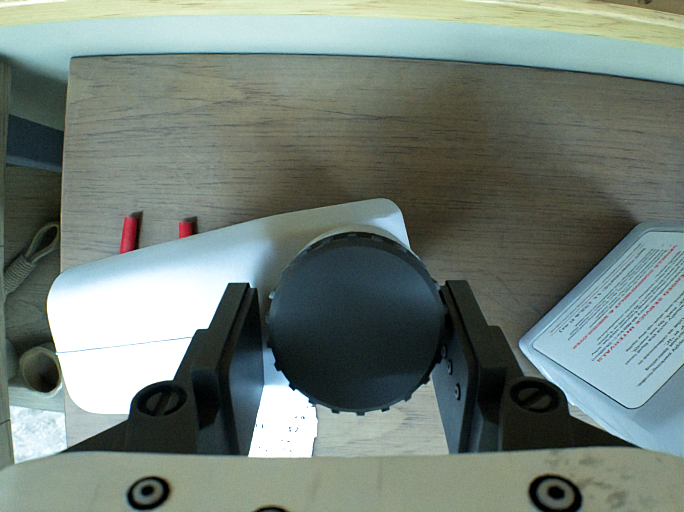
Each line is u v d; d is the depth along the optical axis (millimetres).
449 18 219
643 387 214
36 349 867
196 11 221
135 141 371
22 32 315
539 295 369
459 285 125
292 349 109
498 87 362
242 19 305
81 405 174
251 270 137
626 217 365
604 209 365
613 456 57
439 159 366
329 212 165
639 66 336
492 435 92
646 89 359
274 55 365
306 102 366
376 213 175
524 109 363
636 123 361
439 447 377
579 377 265
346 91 365
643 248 323
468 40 323
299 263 109
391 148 367
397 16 221
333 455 379
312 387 110
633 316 269
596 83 360
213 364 97
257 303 131
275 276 137
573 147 363
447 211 368
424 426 377
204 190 371
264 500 53
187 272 146
